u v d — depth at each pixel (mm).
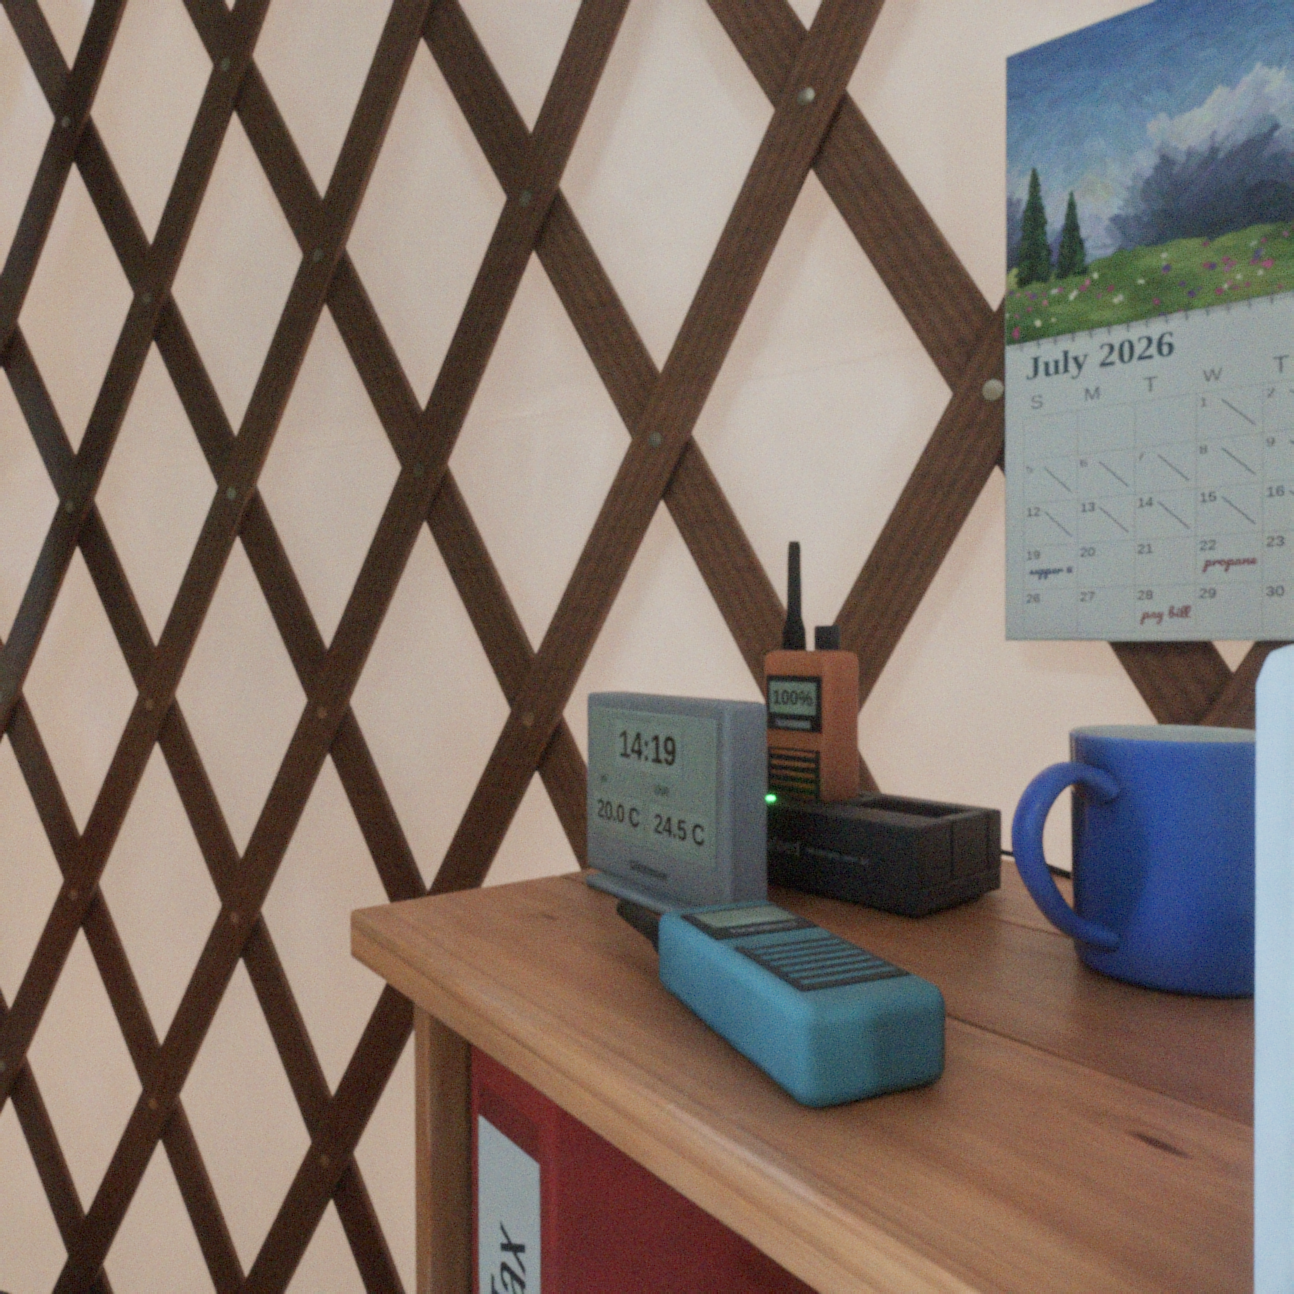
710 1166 266
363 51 1140
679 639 922
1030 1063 308
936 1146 257
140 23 1317
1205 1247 214
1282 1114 163
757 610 842
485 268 999
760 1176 250
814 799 546
